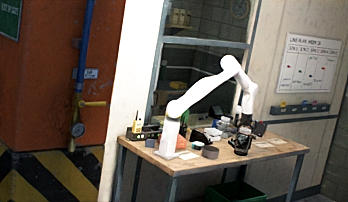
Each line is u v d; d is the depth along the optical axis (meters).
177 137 3.088
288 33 3.956
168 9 5.771
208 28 6.461
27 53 1.585
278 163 4.474
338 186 5.024
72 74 1.720
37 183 1.761
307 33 4.166
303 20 4.071
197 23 6.554
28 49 1.583
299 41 4.092
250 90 2.949
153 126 3.202
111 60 1.816
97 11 1.713
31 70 1.613
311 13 4.120
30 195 1.755
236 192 3.872
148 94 3.173
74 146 1.733
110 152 3.115
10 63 1.663
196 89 2.741
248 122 3.075
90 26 1.631
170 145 2.834
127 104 3.089
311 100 4.531
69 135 1.719
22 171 1.704
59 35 1.643
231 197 3.852
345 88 4.900
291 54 4.069
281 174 4.569
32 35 1.577
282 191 4.679
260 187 4.395
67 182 1.849
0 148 1.763
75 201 1.902
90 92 1.797
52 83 1.681
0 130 1.757
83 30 1.629
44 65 1.640
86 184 1.913
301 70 4.241
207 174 3.830
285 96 4.222
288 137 4.453
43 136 1.720
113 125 3.065
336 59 4.590
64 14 1.631
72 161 1.836
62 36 1.652
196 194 3.815
